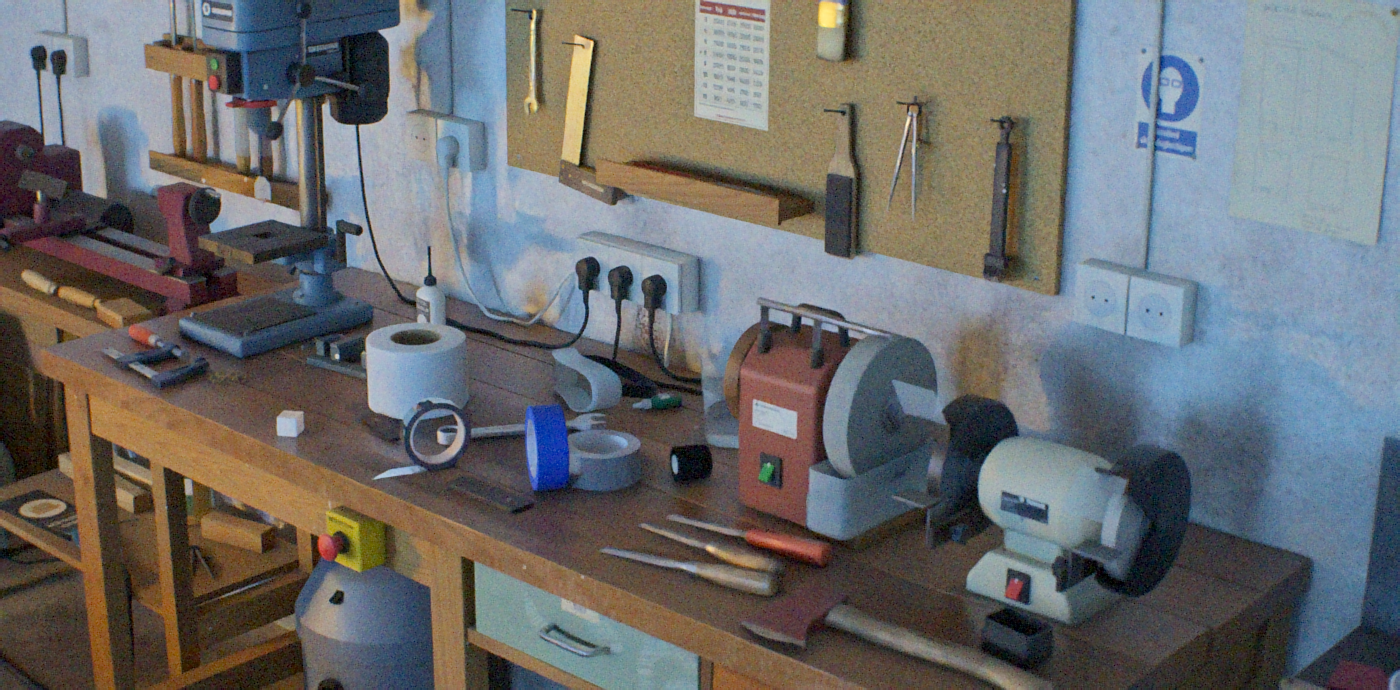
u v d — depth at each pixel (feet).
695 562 8.664
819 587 8.385
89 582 11.883
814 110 10.136
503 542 8.992
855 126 9.988
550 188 11.627
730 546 8.980
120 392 10.907
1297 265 8.632
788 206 10.159
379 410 10.453
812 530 9.149
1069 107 9.192
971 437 8.503
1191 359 9.095
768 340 9.113
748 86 10.383
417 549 9.641
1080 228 9.332
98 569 11.769
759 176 10.477
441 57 11.995
